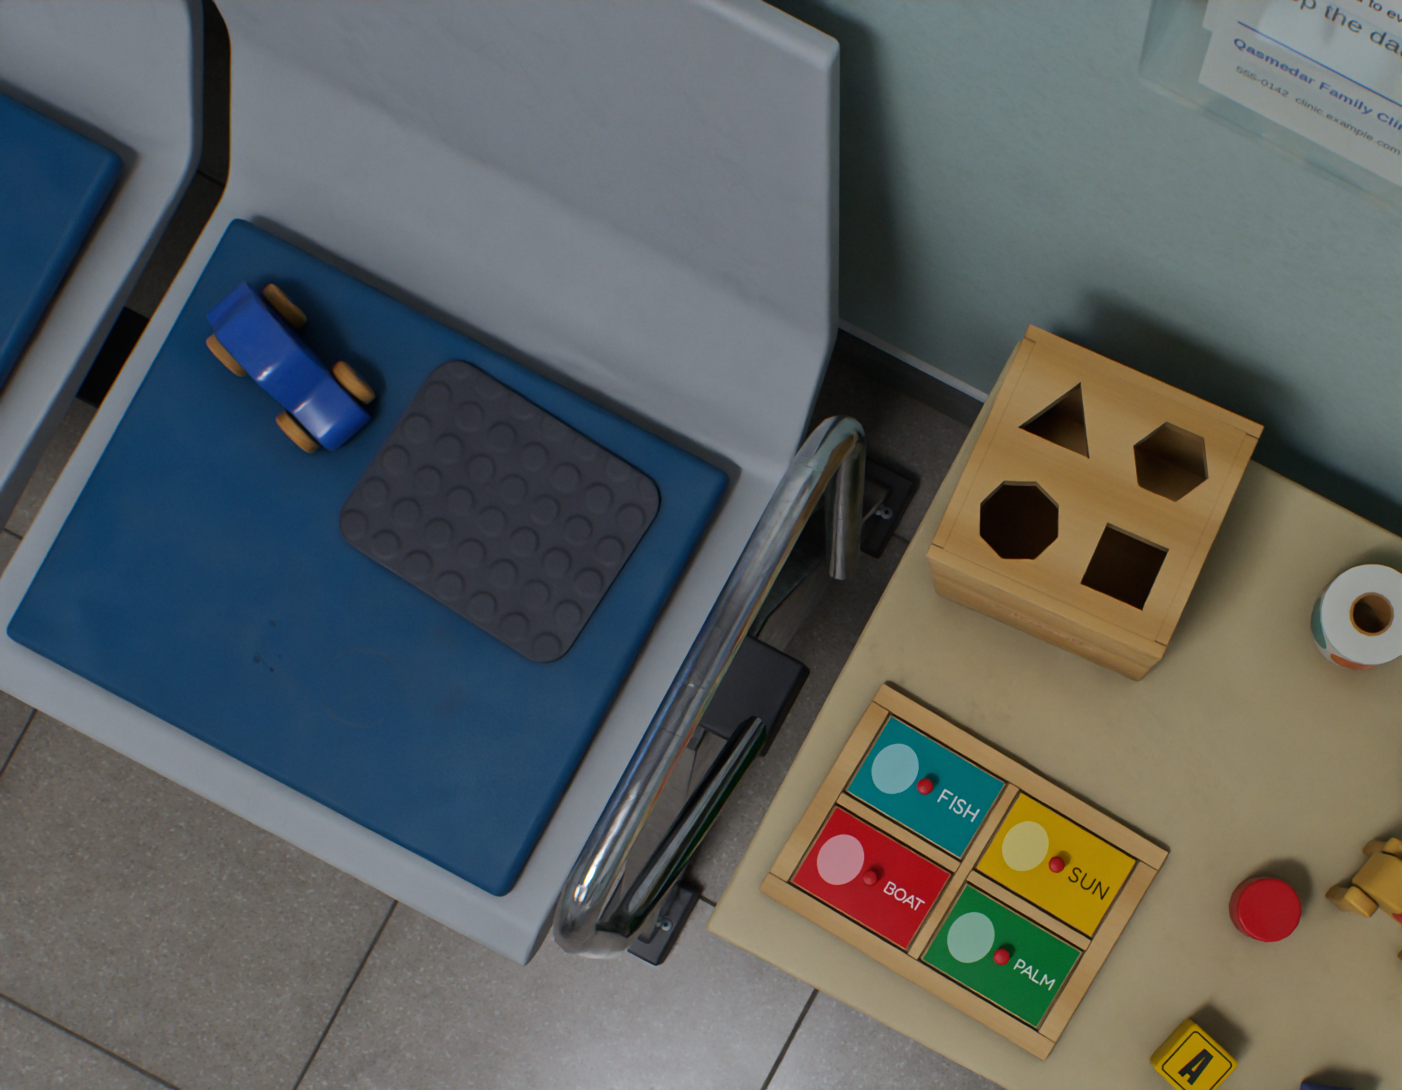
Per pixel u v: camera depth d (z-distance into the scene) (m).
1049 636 1.107
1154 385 1.001
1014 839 1.130
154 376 1.205
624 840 1.010
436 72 1.065
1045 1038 1.126
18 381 1.228
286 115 1.185
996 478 0.999
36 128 1.212
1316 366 1.048
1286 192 0.842
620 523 1.197
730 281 1.134
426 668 1.198
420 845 1.194
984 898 1.129
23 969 1.636
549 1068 1.632
